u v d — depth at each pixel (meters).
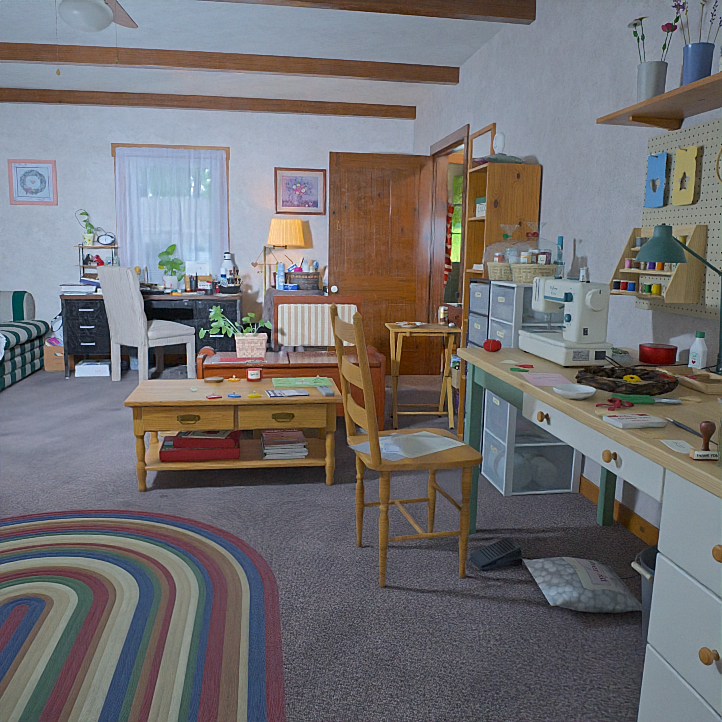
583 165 3.115
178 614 2.033
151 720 1.563
